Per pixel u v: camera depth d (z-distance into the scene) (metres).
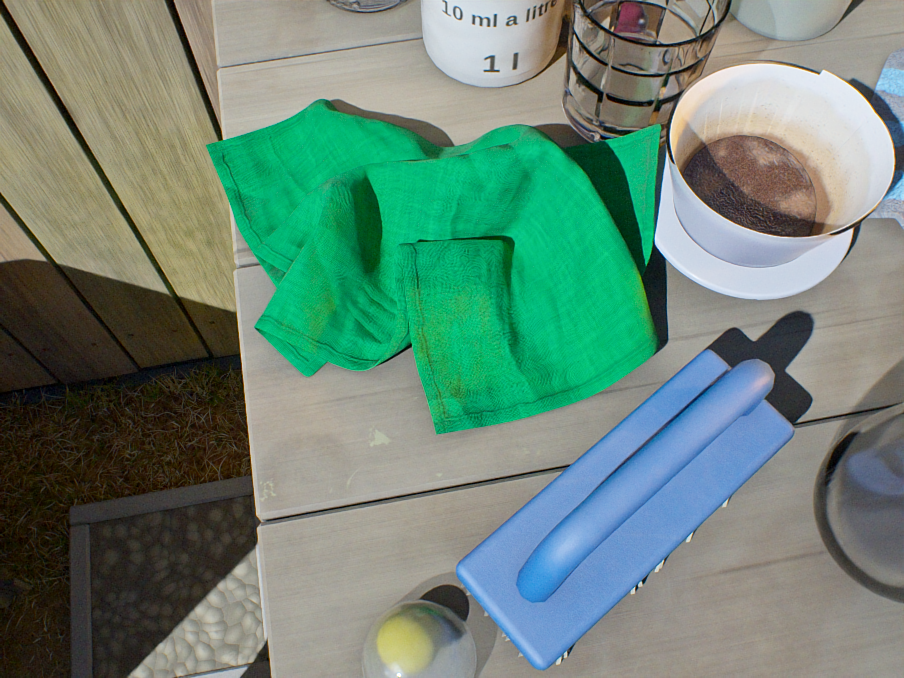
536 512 0.410
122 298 1.194
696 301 0.500
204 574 1.286
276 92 0.564
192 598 1.272
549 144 0.468
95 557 1.297
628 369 0.467
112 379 1.435
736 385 0.383
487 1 0.496
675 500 0.412
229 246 1.132
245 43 0.581
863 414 0.472
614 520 0.361
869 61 0.573
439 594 0.433
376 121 0.516
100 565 1.292
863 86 0.564
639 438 0.425
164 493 1.331
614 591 0.395
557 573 0.364
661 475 0.368
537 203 0.495
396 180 0.500
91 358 1.328
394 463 0.461
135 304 1.214
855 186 0.464
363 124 0.513
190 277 1.181
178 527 1.315
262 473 0.459
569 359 0.482
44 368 1.336
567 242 0.486
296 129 0.547
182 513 1.324
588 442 0.465
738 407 0.381
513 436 0.467
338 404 0.475
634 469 0.368
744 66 0.472
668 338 0.490
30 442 1.397
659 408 0.431
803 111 0.484
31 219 1.005
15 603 1.281
